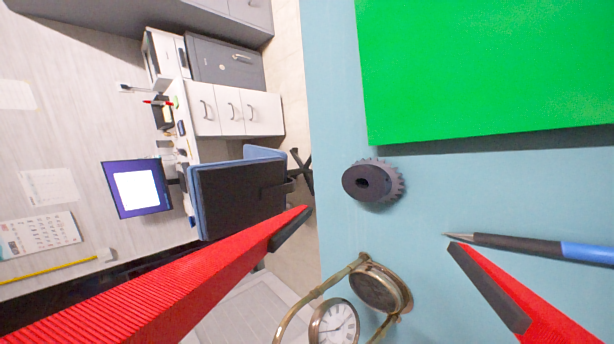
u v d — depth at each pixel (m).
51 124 1.255
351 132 0.182
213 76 1.446
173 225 1.761
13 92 1.151
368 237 0.195
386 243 0.181
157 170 1.463
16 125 1.171
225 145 1.815
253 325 1.804
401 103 0.133
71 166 1.330
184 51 1.339
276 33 1.493
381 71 0.138
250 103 1.421
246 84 1.612
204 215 0.763
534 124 0.093
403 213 0.164
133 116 1.505
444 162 0.135
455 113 0.114
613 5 0.073
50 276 1.325
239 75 1.567
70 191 1.338
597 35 0.077
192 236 1.874
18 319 2.188
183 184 1.572
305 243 1.831
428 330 0.171
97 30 1.331
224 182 0.777
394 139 0.142
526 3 0.087
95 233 1.443
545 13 0.084
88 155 1.375
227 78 1.511
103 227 1.467
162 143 1.523
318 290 0.156
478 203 0.126
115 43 1.399
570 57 0.082
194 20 1.282
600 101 0.080
